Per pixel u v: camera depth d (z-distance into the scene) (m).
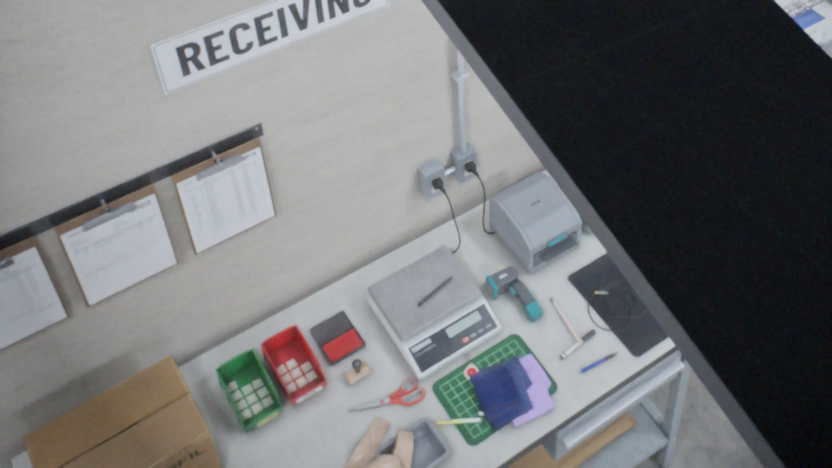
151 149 2.558
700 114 0.159
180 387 2.725
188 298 2.937
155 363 2.777
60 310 2.629
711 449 3.785
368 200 3.164
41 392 2.809
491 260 3.291
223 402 2.931
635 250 0.143
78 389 2.885
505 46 0.161
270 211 2.872
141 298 2.828
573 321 3.129
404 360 3.027
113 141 2.478
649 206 0.147
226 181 2.711
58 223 2.515
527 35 0.163
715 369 0.134
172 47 2.418
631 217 0.146
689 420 3.863
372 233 3.268
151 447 2.609
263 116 2.712
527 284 3.225
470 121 3.243
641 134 0.155
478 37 0.162
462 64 3.014
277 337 3.007
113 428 2.646
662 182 0.150
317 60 2.712
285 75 2.676
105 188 2.544
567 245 3.236
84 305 2.722
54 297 2.594
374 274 3.247
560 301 3.181
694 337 0.136
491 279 3.155
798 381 0.135
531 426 2.882
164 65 2.434
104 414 2.673
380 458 2.746
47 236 2.526
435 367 2.978
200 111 2.579
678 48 0.166
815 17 3.185
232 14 2.466
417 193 3.290
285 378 2.974
